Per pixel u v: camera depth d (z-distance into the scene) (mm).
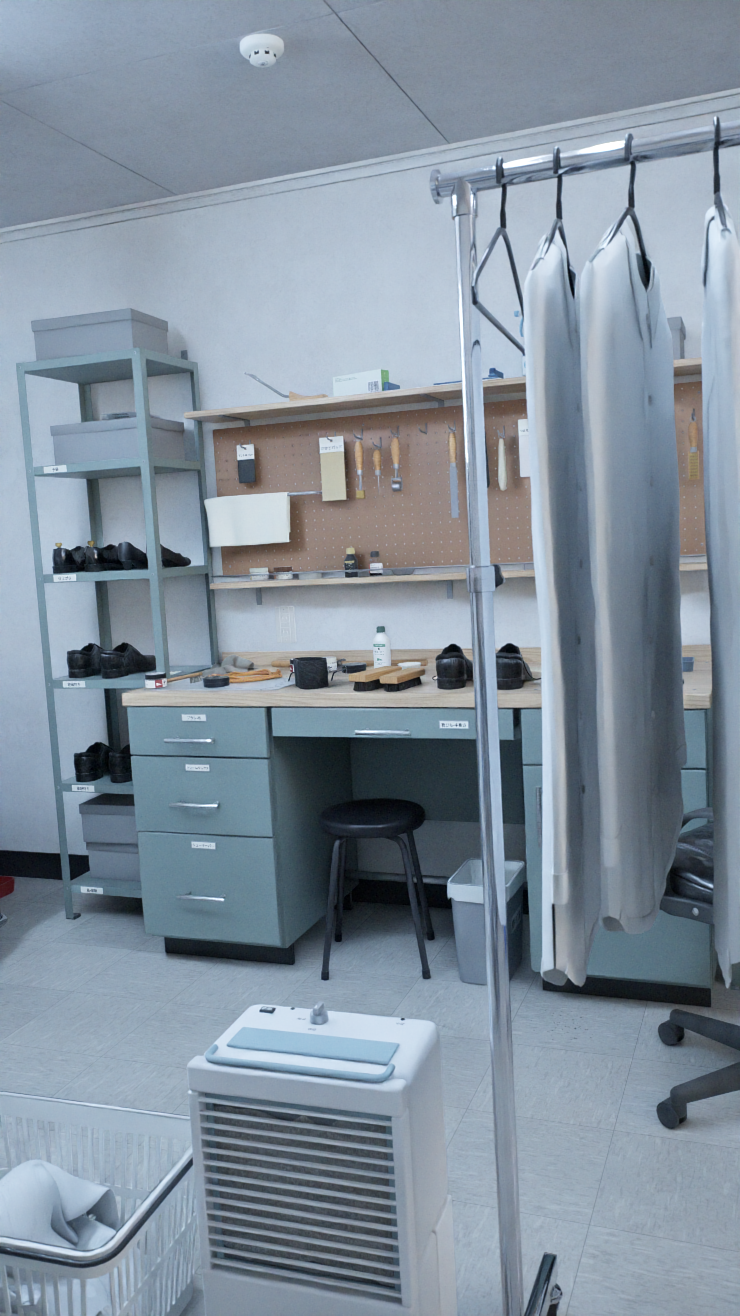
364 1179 1462
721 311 971
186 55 2560
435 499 3373
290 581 3479
